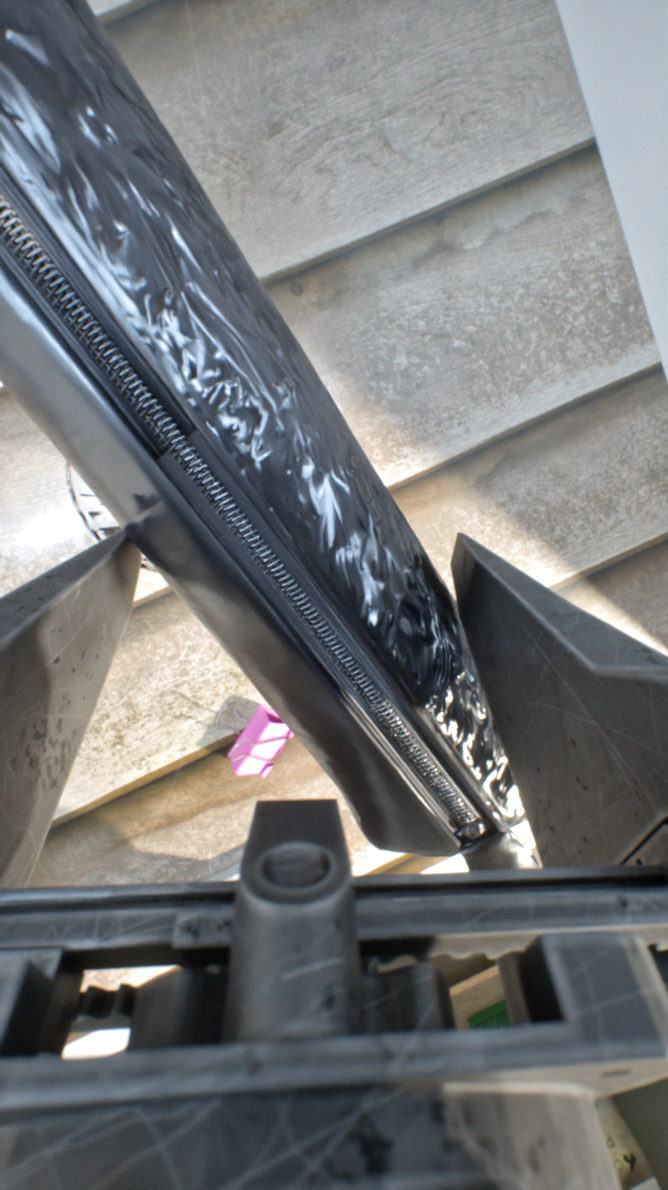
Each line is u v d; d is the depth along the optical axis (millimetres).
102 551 106
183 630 397
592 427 409
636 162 353
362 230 367
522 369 395
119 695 399
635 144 348
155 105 340
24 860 87
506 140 368
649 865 66
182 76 339
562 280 388
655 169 343
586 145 375
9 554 373
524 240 381
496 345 390
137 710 402
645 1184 729
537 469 409
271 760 422
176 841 423
